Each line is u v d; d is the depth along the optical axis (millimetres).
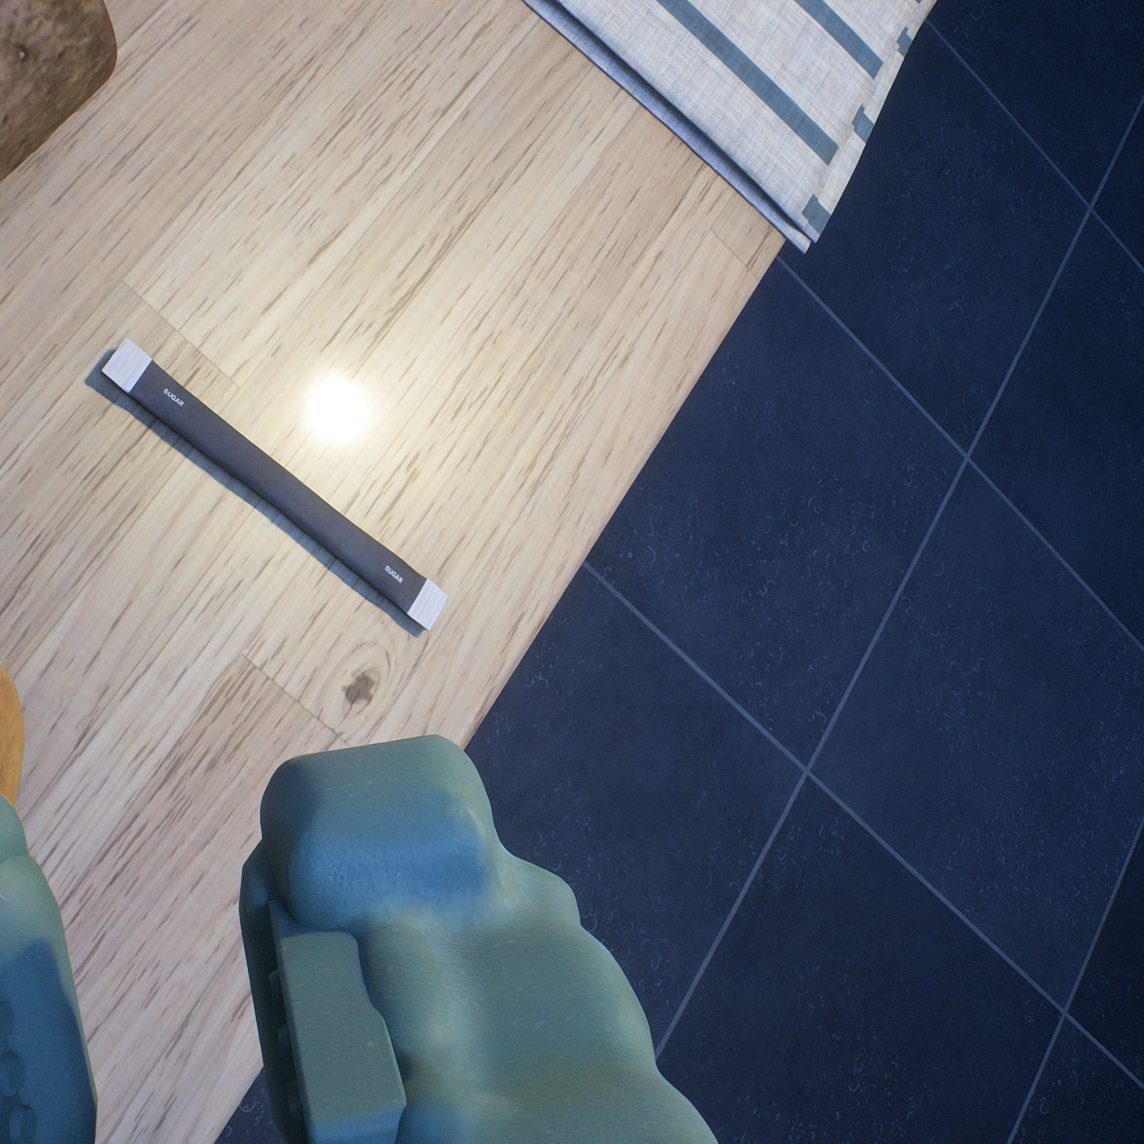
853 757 1721
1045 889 1822
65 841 440
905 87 1940
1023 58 2058
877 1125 1655
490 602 516
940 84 1971
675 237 577
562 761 1553
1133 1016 1857
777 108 601
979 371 1913
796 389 1771
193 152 494
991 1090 1735
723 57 593
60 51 417
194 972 450
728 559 1687
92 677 452
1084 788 1879
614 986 111
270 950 124
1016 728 1842
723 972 1598
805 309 1798
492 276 538
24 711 441
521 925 120
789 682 1698
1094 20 2147
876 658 1760
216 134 499
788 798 1671
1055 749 1866
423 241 527
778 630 1702
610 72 575
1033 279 1988
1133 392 2042
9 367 455
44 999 127
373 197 521
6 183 464
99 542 459
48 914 128
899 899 1718
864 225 1865
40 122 424
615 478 547
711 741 1638
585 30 573
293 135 511
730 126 588
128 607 460
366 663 492
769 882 1642
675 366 567
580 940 117
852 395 1809
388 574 493
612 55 576
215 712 467
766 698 1680
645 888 1572
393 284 519
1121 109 2138
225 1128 1337
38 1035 127
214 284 490
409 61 537
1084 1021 1818
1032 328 1973
